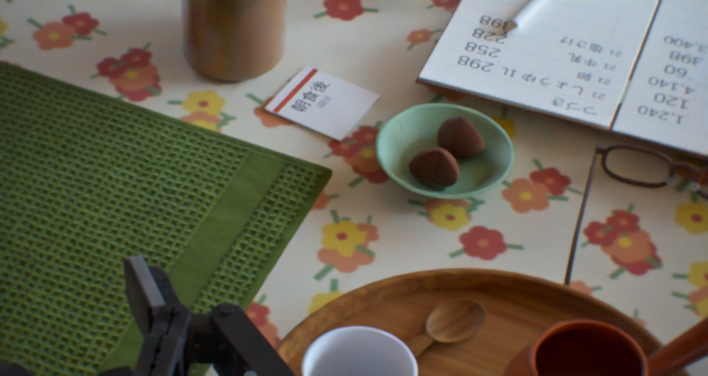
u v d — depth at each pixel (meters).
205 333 0.644
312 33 1.406
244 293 1.201
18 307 1.181
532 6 1.402
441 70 1.344
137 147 1.298
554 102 1.323
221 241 1.235
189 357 0.649
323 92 1.351
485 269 1.200
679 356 1.101
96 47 1.381
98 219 1.244
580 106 1.321
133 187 1.268
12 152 1.287
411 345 1.163
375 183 1.287
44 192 1.259
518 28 1.386
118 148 1.296
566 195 1.288
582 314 1.194
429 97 1.351
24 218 1.240
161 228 1.241
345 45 1.397
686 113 1.325
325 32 1.407
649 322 1.203
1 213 1.242
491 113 1.341
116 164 1.284
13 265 1.208
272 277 1.217
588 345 1.129
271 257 1.226
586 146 1.320
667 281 1.232
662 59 1.378
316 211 1.265
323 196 1.276
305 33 1.406
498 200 1.281
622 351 1.117
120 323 1.176
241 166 1.289
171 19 1.410
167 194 1.265
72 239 1.228
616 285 1.227
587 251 1.249
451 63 1.352
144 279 0.665
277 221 1.252
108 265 1.213
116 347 1.161
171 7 1.421
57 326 1.171
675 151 1.294
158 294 0.657
